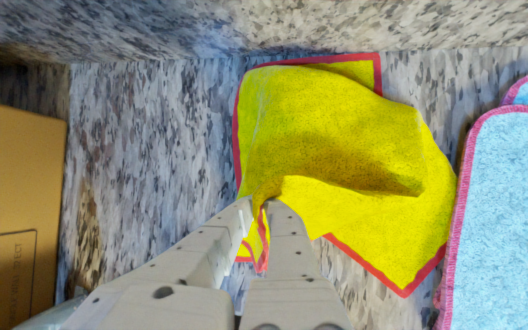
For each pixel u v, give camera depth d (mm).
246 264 205
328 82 152
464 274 151
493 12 134
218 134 216
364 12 144
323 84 152
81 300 234
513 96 153
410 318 173
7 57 262
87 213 251
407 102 178
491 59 166
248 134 206
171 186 227
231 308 51
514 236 146
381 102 154
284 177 112
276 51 196
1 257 213
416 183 126
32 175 231
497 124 151
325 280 54
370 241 180
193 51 210
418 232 171
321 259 190
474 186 152
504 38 154
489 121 152
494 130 151
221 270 93
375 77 182
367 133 143
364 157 138
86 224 251
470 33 153
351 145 142
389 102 155
